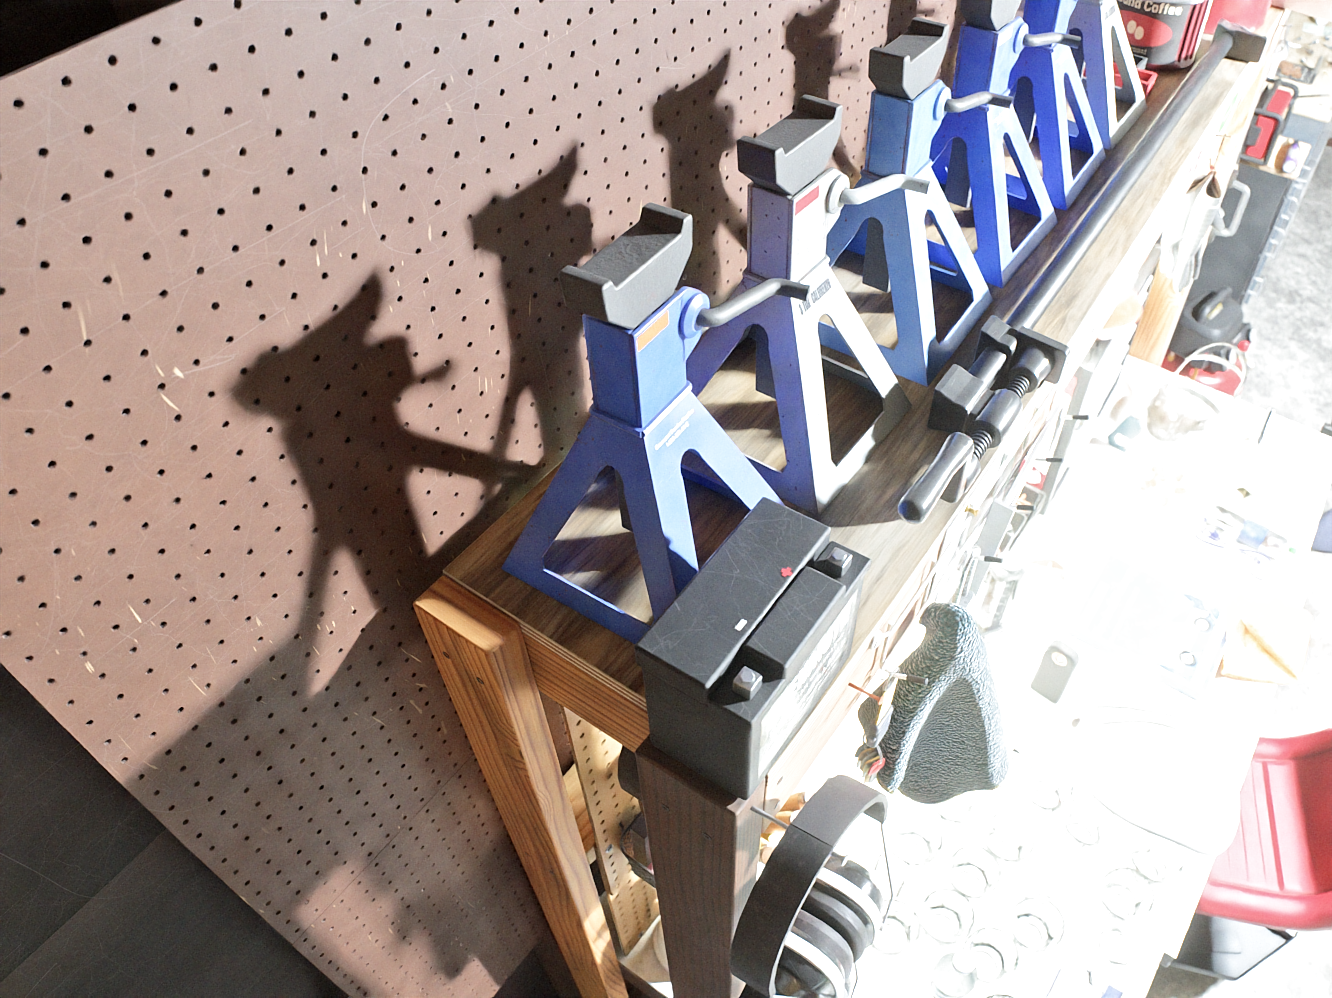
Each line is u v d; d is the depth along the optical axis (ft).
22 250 1.462
